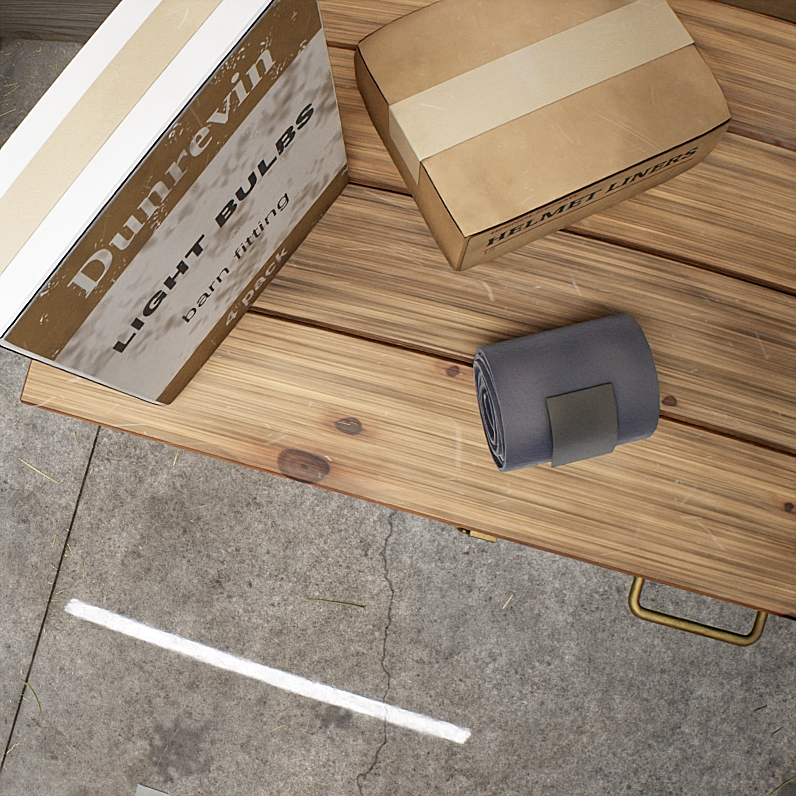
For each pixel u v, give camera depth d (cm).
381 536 107.1
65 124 38.6
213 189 45.4
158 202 41.4
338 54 65.6
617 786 90.9
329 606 108.6
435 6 53.1
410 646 104.0
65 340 44.2
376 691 104.9
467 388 59.5
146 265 45.6
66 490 124.3
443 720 101.1
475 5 52.0
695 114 45.7
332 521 109.8
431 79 52.9
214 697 112.9
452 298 60.6
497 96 51.0
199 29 36.6
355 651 106.6
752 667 85.8
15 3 121.0
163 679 115.9
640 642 92.4
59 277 38.9
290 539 111.6
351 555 108.3
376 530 107.5
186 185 42.5
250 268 59.8
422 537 105.1
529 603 98.8
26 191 39.0
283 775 108.0
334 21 66.0
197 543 116.3
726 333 52.1
